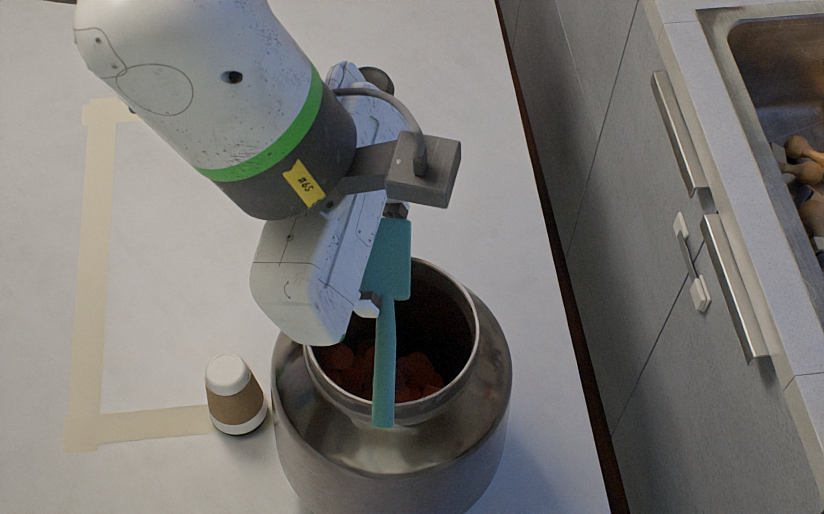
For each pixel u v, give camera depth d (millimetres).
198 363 1221
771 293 1168
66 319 1248
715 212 1322
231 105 597
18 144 1391
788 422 1173
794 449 1164
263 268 703
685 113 1350
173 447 1163
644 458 1732
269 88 608
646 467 1726
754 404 1261
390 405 791
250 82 596
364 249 757
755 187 1249
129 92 583
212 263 1298
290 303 695
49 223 1323
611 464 2019
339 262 729
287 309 701
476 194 1369
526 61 2313
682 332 1488
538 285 1294
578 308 2073
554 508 1138
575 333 2175
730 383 1330
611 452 2032
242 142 619
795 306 1159
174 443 1166
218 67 578
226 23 572
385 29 1529
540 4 2131
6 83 1449
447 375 1199
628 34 1598
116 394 1197
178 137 615
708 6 1418
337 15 1542
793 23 1422
